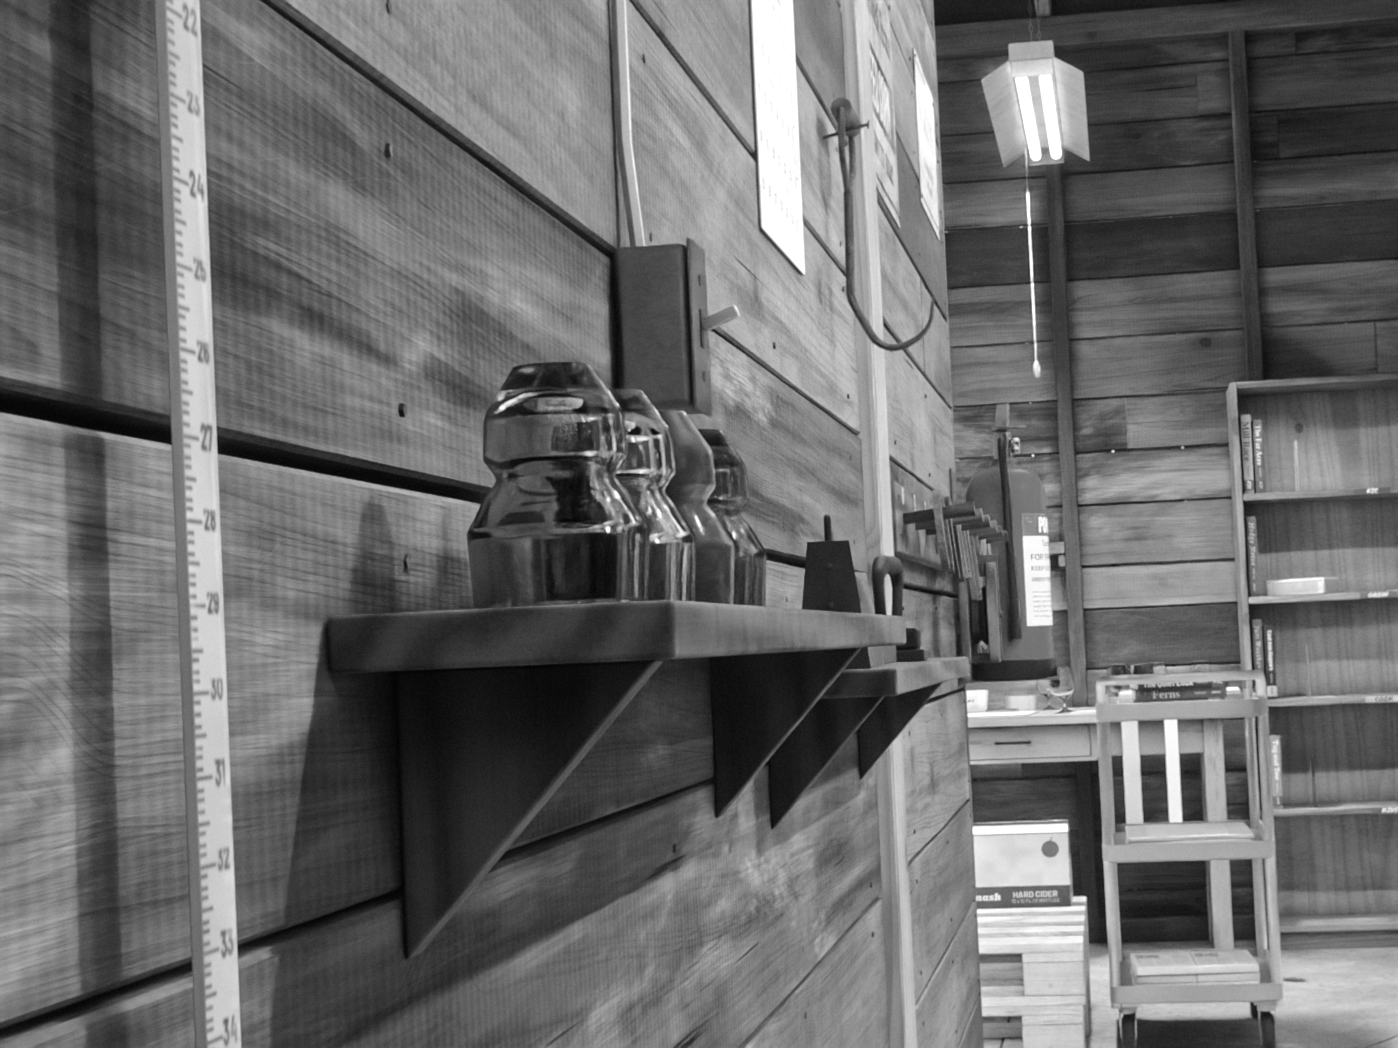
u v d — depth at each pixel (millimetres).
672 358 1542
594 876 1415
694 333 1540
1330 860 8027
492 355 1242
